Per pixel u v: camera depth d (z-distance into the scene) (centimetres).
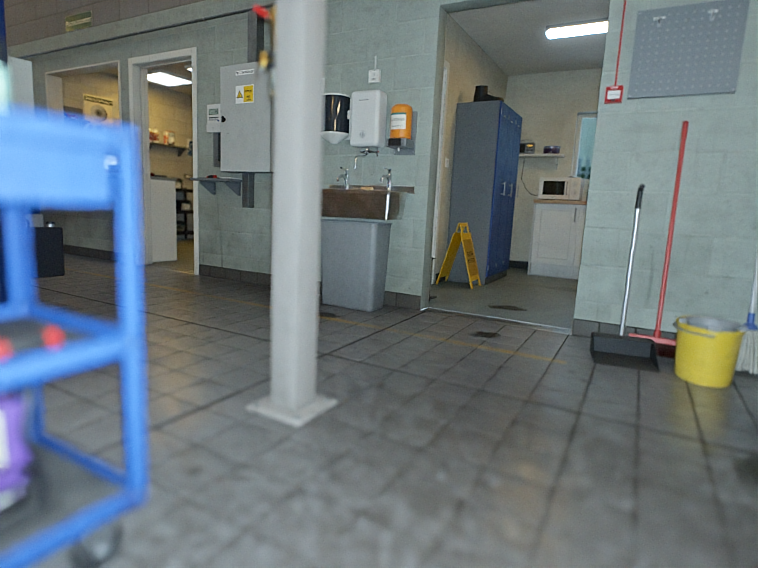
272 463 138.0
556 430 167.5
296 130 155.1
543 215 565.0
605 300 289.8
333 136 349.9
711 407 195.0
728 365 216.2
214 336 261.3
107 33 490.8
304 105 153.8
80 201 80.3
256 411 170.3
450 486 130.7
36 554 80.3
